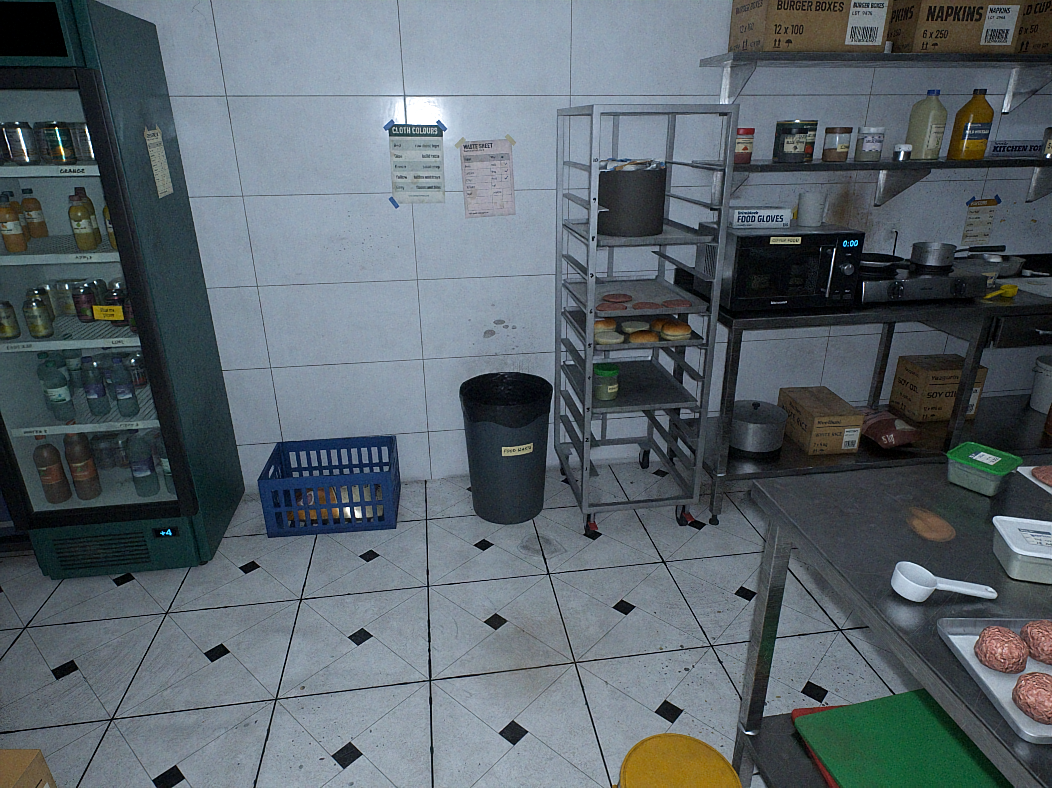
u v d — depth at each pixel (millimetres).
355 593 2387
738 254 2385
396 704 1926
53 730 1852
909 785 1389
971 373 2687
